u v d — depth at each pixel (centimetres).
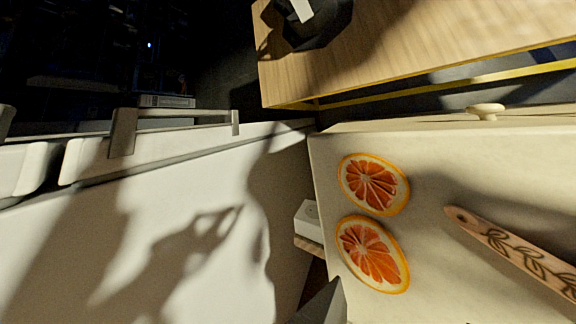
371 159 15.9
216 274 25.9
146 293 18.4
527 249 9.5
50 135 54.6
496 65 63.6
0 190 12.6
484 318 10.8
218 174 30.6
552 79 55.3
